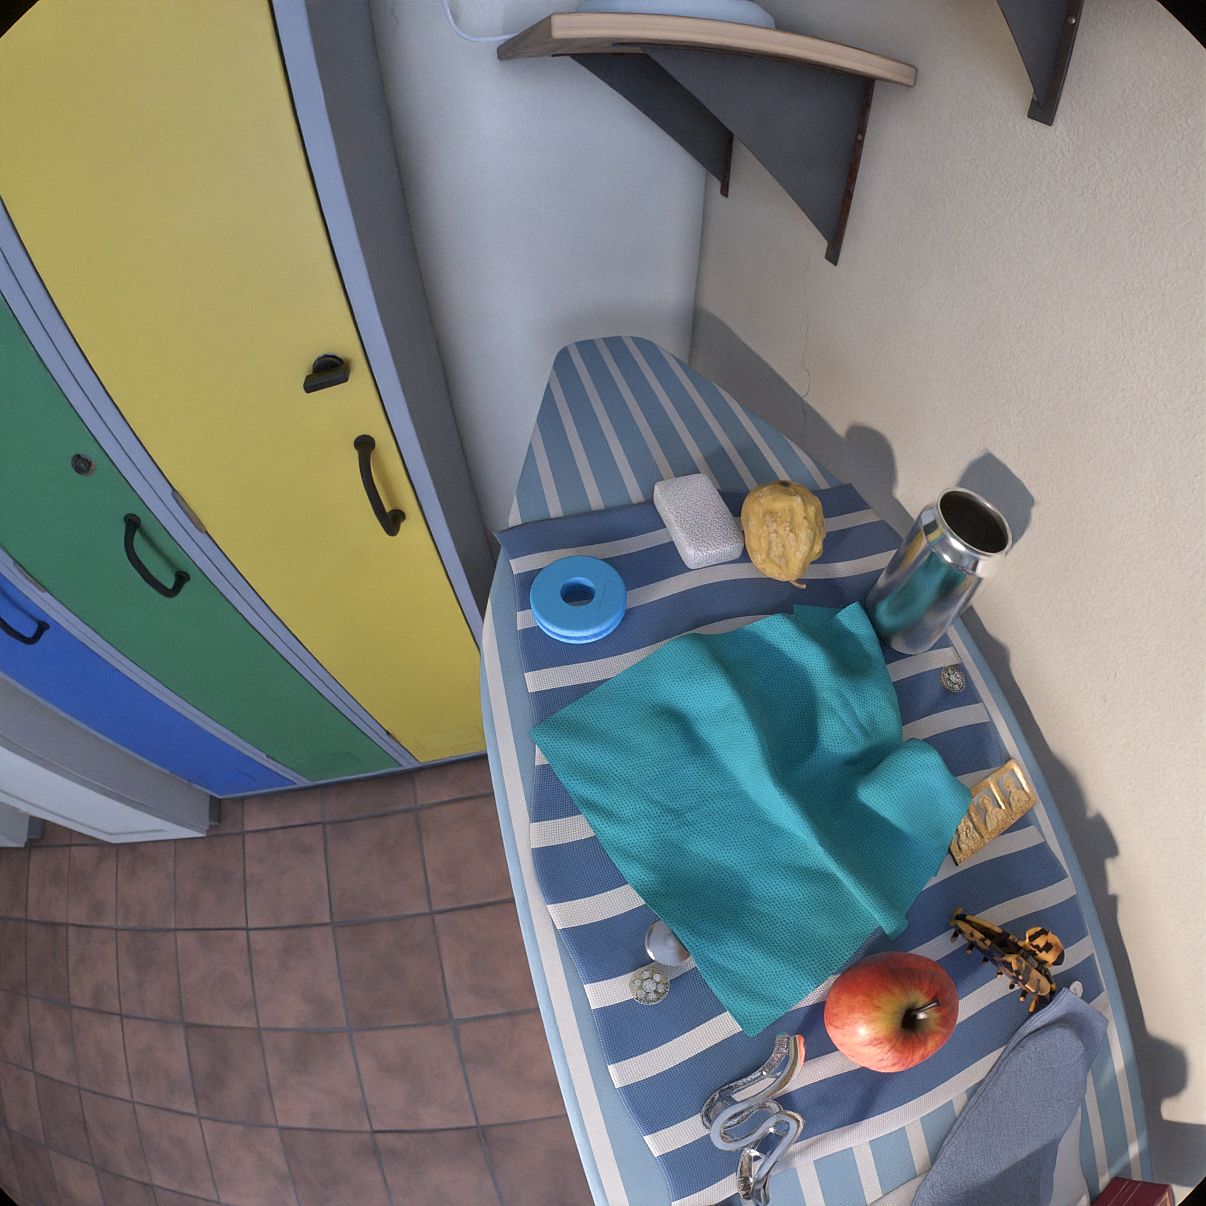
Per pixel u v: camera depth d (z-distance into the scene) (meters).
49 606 0.442
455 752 1.106
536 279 0.723
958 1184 0.145
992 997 0.221
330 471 0.452
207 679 0.662
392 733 0.955
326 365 0.356
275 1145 0.657
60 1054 0.640
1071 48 0.111
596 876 0.285
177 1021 0.792
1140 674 0.231
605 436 0.498
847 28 0.259
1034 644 0.329
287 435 0.404
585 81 0.474
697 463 0.475
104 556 0.425
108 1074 0.654
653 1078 0.219
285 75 0.179
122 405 0.313
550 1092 0.794
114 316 0.254
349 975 0.917
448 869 1.063
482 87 0.456
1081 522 0.265
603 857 0.292
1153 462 0.197
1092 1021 0.188
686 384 0.549
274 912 0.980
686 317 0.838
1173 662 0.203
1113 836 0.251
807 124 0.319
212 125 0.184
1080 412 0.242
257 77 0.171
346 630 0.659
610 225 0.670
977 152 0.228
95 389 0.290
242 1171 0.597
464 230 0.627
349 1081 0.778
